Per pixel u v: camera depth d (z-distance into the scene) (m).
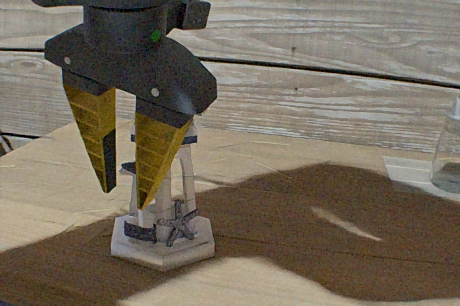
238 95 0.904
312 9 0.831
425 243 0.505
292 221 0.549
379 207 0.599
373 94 0.851
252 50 0.875
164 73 0.309
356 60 0.841
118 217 0.501
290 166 0.735
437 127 0.842
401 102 0.844
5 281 0.404
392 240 0.511
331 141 0.892
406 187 0.671
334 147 0.851
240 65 0.890
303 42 0.851
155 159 0.380
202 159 0.744
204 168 0.705
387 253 0.482
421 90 0.829
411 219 0.566
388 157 0.808
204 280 0.420
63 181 0.622
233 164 0.729
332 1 0.819
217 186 0.641
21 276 0.399
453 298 0.398
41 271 0.410
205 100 0.321
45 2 0.267
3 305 0.456
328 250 0.487
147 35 0.306
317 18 0.834
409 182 0.692
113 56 0.320
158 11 0.303
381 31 0.816
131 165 0.415
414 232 0.532
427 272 0.444
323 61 0.854
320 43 0.845
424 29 0.798
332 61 0.850
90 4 0.275
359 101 0.860
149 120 0.368
